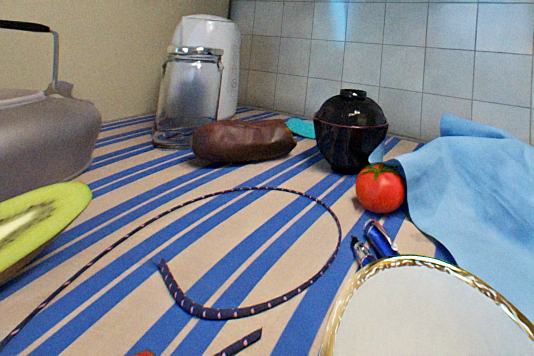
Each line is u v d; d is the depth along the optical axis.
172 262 0.263
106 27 0.627
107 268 0.270
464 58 0.617
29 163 0.368
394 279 0.127
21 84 0.562
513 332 0.118
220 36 0.636
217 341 0.211
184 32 0.604
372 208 0.325
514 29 0.585
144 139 0.525
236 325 0.216
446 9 0.639
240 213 0.319
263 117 0.715
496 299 0.122
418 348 0.125
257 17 0.851
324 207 0.340
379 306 0.123
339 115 0.413
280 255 0.264
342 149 0.405
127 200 0.349
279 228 0.298
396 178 0.336
